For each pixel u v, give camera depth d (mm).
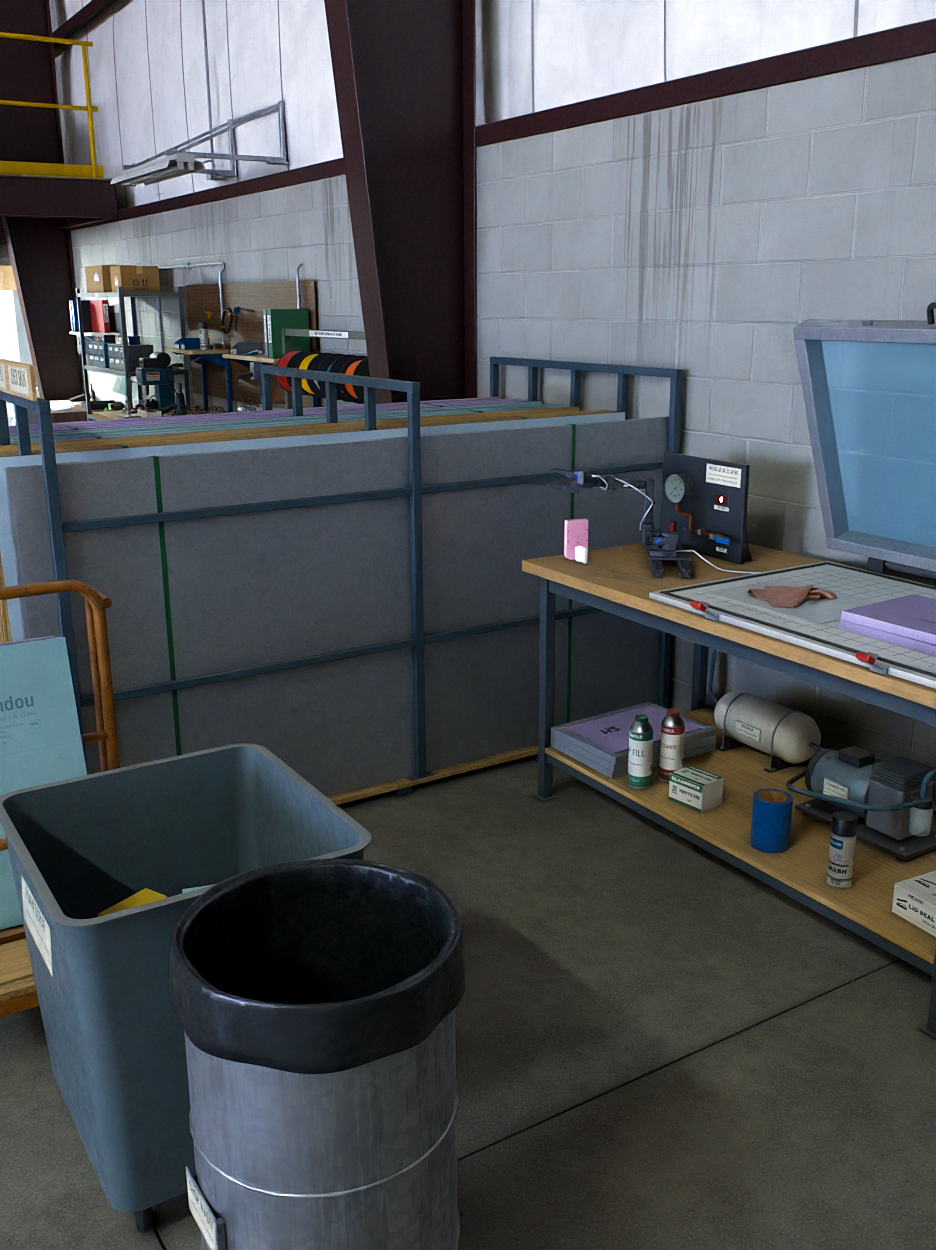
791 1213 2236
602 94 4834
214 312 8475
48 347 11838
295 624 3786
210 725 3705
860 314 3693
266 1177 1624
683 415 4455
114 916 1898
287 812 2485
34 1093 2590
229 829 2643
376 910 1937
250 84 7792
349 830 2223
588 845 3742
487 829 3860
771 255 3967
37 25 11131
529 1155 2392
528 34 5197
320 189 6788
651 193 4425
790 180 3851
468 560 4093
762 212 3980
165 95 9189
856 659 2774
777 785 3702
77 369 12037
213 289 8424
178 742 3658
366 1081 1593
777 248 3941
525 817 3947
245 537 3625
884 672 2694
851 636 2937
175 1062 2052
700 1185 2308
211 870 2636
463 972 1730
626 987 2971
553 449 4181
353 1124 1603
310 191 6903
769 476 4125
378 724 4046
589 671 4513
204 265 8526
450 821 3920
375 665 3985
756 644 3023
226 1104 1622
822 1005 2890
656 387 4563
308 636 3821
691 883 3495
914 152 3448
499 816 3956
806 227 3824
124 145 10279
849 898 3006
